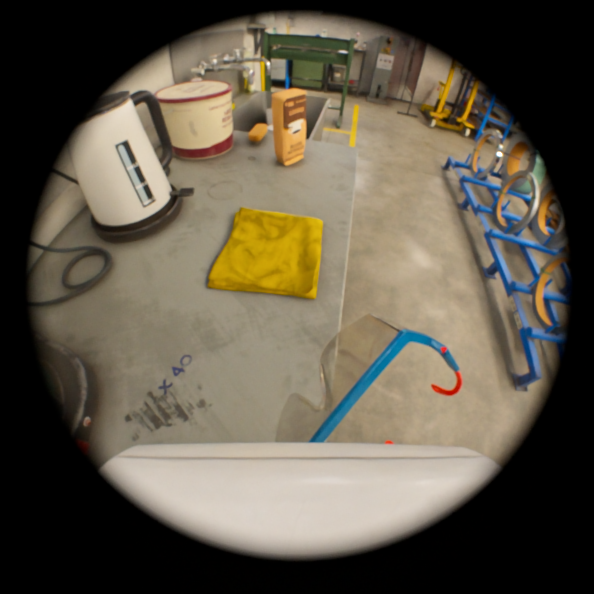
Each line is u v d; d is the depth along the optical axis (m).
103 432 0.232
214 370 0.288
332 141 2.870
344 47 2.576
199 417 0.255
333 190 0.543
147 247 0.404
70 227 0.428
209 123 0.538
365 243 1.770
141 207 0.387
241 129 1.015
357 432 1.025
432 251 1.769
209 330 0.319
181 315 0.330
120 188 0.348
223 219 0.459
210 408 0.262
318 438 0.131
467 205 2.140
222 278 0.363
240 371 0.290
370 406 1.096
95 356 0.283
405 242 1.808
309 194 0.527
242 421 0.256
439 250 1.783
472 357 1.266
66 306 0.322
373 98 4.283
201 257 0.397
